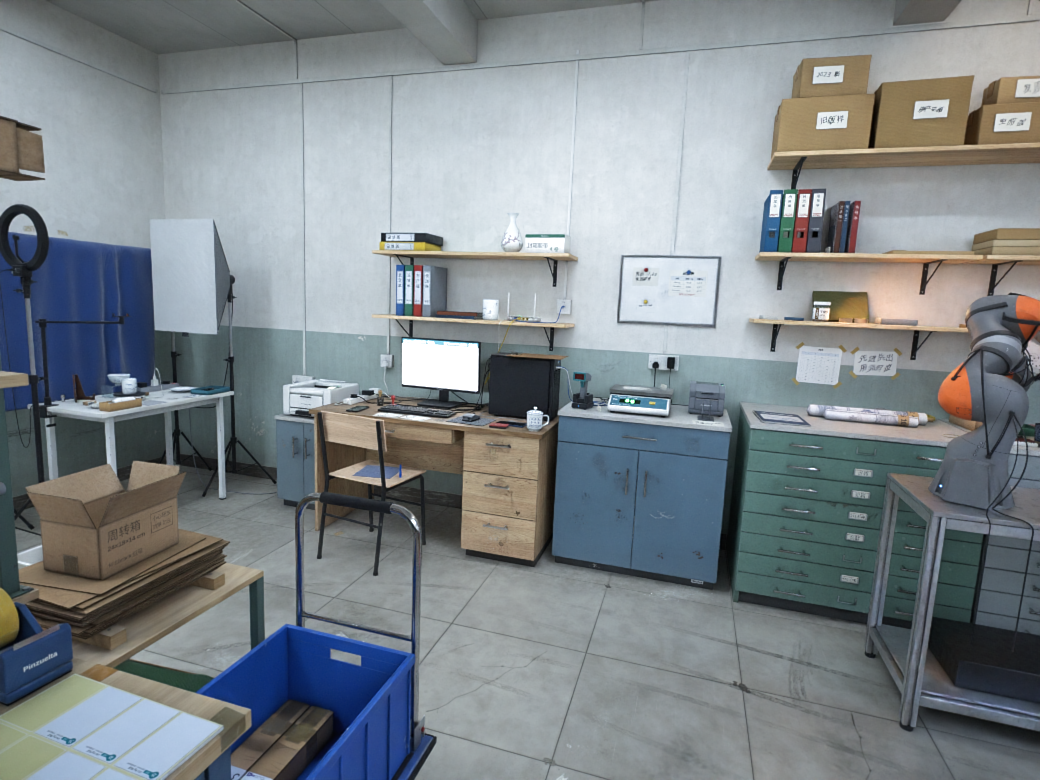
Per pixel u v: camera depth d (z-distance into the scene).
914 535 2.507
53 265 3.341
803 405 3.183
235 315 4.255
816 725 1.978
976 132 2.612
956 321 2.924
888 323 2.816
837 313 2.997
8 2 3.281
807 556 2.647
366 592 2.737
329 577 2.867
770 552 2.694
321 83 3.817
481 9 3.329
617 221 3.359
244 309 4.224
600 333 3.468
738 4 3.041
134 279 3.798
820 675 2.254
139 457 4.290
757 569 2.721
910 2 2.639
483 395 3.744
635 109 3.255
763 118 3.070
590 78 3.307
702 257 3.230
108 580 1.409
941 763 1.835
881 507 2.532
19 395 3.215
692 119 3.174
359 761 1.325
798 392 3.182
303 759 1.496
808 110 2.752
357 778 1.323
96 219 3.846
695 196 3.217
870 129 2.805
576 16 3.289
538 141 3.439
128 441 4.195
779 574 2.694
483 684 2.115
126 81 3.968
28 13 3.379
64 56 3.581
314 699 1.648
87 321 3.211
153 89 4.148
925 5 2.659
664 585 2.932
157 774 0.711
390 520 3.635
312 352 4.094
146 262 3.885
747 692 2.133
